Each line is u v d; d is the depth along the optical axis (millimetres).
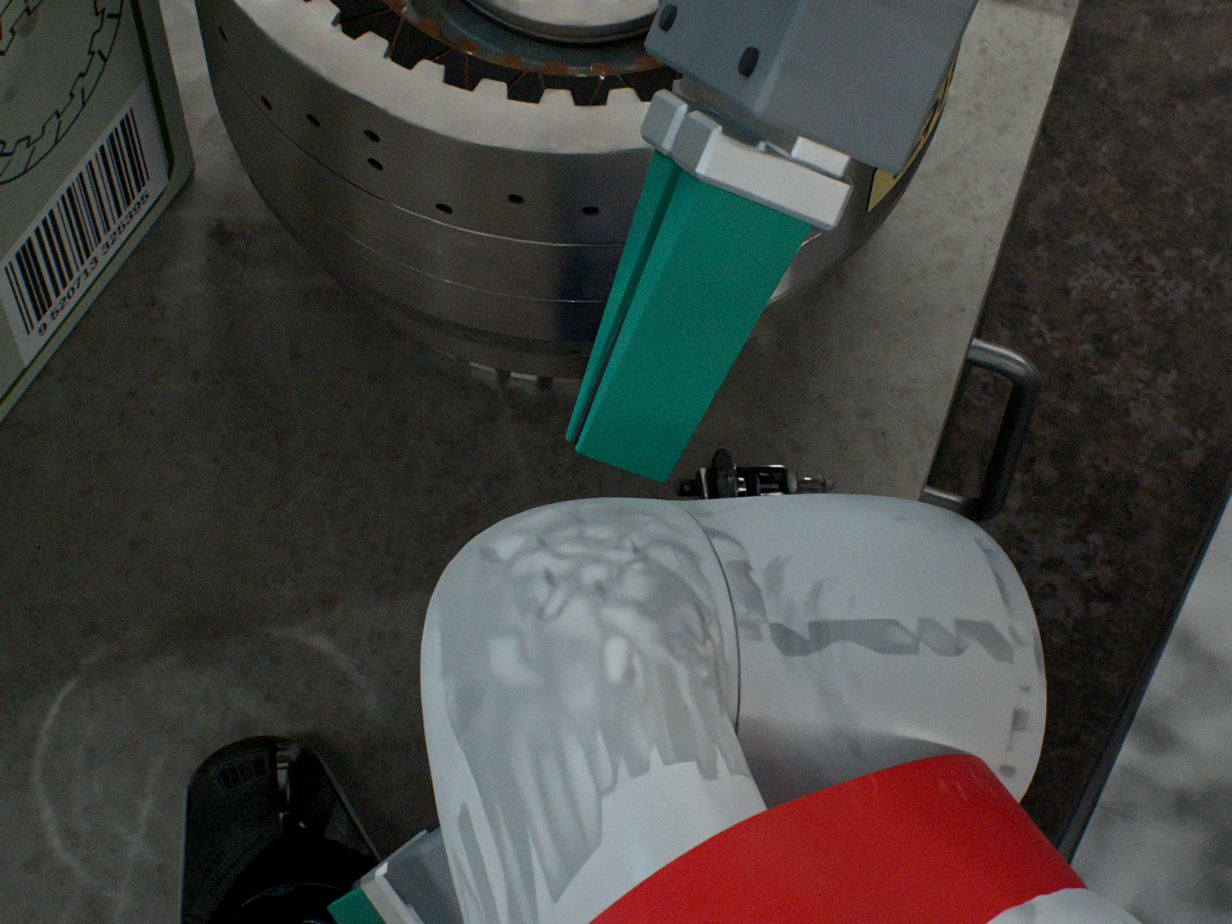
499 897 547
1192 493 1950
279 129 857
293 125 844
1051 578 1922
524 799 542
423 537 944
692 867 510
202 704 919
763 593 571
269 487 950
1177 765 1024
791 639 568
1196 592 1052
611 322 647
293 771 884
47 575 936
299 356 971
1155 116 2073
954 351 976
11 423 958
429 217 843
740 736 562
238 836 867
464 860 563
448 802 572
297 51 808
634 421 641
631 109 803
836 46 590
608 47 878
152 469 952
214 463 954
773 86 589
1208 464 1959
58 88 875
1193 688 1036
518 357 937
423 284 882
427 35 844
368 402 964
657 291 628
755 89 594
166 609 932
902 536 586
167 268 983
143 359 969
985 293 986
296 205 892
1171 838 1013
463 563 583
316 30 811
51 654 925
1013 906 535
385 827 903
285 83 825
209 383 966
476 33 879
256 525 945
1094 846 1011
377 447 957
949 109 1016
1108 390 1981
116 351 970
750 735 563
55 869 895
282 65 817
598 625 550
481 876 555
